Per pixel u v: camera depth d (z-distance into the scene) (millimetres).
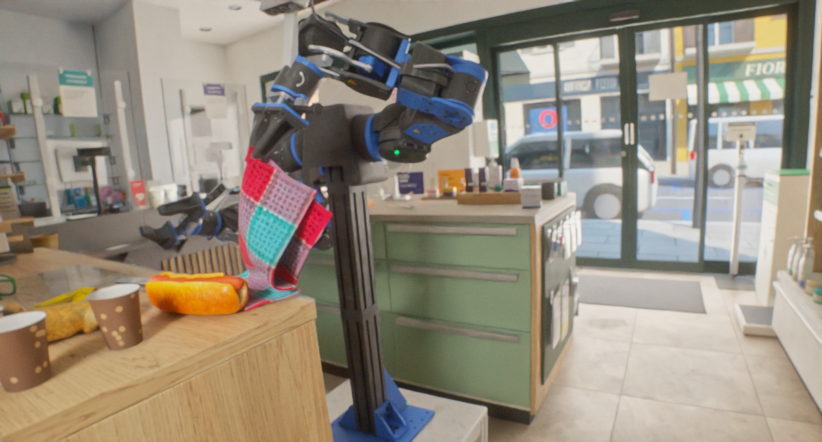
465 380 1745
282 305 544
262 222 546
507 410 1737
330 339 2121
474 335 1641
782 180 2320
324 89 4582
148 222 2852
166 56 4184
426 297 1764
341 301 939
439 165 4044
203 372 419
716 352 2077
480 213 1592
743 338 2183
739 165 2930
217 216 867
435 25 4133
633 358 2144
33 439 285
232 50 5764
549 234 1572
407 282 1799
